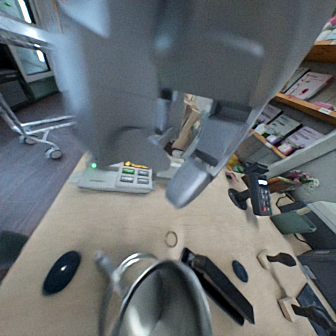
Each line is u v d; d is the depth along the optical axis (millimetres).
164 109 79
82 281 142
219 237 278
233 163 920
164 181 321
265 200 345
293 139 759
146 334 133
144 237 206
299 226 365
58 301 126
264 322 201
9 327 106
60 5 1454
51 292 124
